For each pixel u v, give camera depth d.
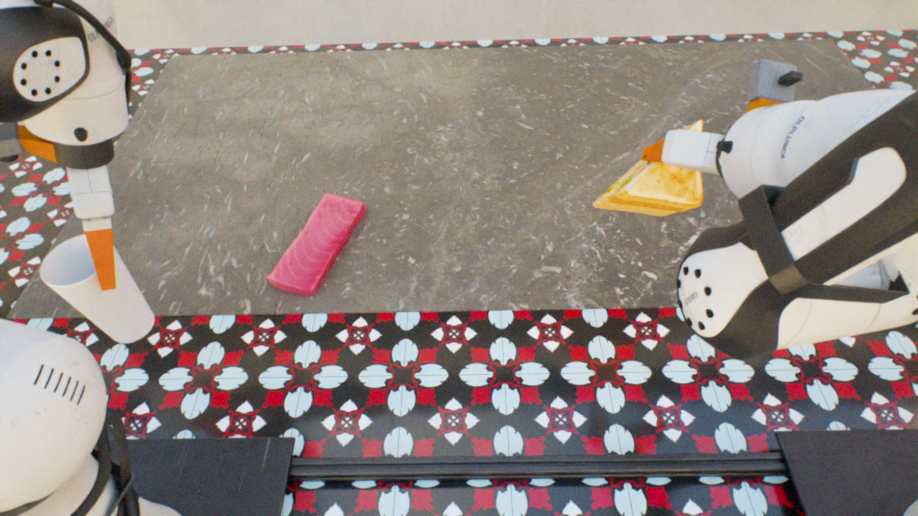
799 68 1.260
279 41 1.677
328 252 0.912
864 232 0.319
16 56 0.446
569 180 1.038
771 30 1.692
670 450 0.710
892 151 0.301
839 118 0.411
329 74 1.294
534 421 0.740
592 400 0.757
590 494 0.678
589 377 0.779
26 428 0.323
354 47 1.376
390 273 0.905
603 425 0.734
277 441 0.702
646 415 0.741
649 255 0.916
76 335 0.847
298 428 0.742
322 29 1.655
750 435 0.720
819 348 0.800
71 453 0.349
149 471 0.682
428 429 0.736
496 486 0.687
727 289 0.420
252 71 1.311
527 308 0.854
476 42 1.377
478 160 1.082
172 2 1.591
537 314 0.850
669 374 0.779
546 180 1.040
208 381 0.791
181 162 1.101
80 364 0.361
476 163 1.076
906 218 0.299
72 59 0.497
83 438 0.355
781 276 0.371
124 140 1.152
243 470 0.680
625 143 1.104
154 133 1.165
